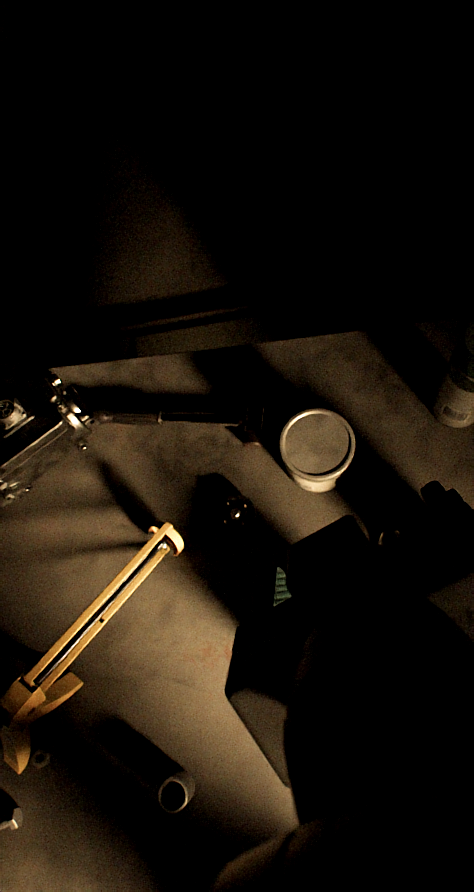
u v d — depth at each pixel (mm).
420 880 94
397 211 1934
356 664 174
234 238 1988
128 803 721
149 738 741
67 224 2105
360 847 105
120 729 749
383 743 150
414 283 1839
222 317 1895
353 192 1982
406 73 2116
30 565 836
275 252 1948
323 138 2073
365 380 858
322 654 176
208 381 893
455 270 1834
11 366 1942
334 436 753
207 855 693
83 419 819
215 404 878
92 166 2177
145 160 2152
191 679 757
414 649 163
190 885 686
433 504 290
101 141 2211
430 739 144
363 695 162
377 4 2241
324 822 119
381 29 2199
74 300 1995
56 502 862
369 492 804
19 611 816
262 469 835
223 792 711
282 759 217
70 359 1828
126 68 2317
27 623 810
